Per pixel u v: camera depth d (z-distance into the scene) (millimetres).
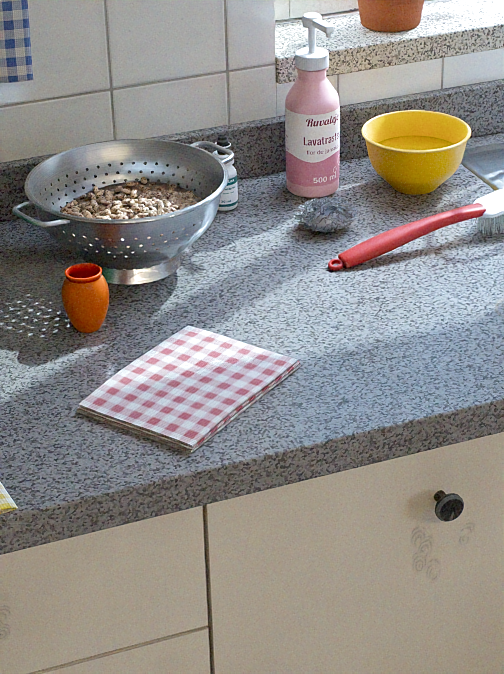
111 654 1530
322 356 1615
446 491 1594
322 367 1596
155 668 1559
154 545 1488
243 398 1529
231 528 1513
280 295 1733
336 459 1492
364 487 1551
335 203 1861
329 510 1548
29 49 1786
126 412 1514
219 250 1833
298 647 1618
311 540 1557
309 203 1869
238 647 1587
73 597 1481
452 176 2001
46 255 1832
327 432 1491
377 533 1585
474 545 1644
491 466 1601
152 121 1945
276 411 1525
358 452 1498
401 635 1665
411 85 2057
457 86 2083
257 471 1464
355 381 1571
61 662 1511
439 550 1628
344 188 1977
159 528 1480
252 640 1590
